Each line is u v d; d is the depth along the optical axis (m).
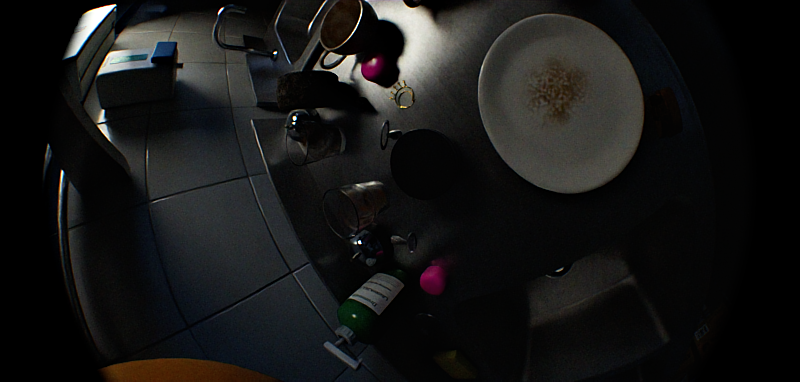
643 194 0.110
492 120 0.184
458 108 0.218
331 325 0.266
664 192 0.088
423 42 0.217
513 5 0.145
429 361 0.319
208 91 0.282
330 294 0.297
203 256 0.178
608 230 0.142
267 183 0.325
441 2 0.187
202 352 0.101
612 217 0.138
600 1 0.082
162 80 0.150
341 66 0.296
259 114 0.378
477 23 0.176
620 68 0.093
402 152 0.227
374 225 0.323
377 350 0.275
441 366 0.293
